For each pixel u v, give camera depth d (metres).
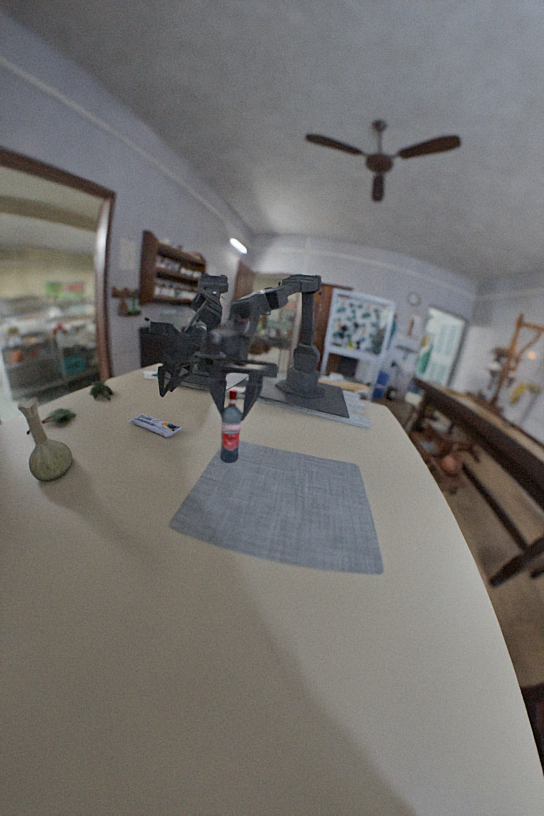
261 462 0.434
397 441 0.584
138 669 0.095
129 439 0.443
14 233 1.363
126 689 0.074
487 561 0.689
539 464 0.470
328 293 3.079
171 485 0.342
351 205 1.737
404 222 1.688
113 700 0.061
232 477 0.382
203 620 0.159
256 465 0.423
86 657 0.086
